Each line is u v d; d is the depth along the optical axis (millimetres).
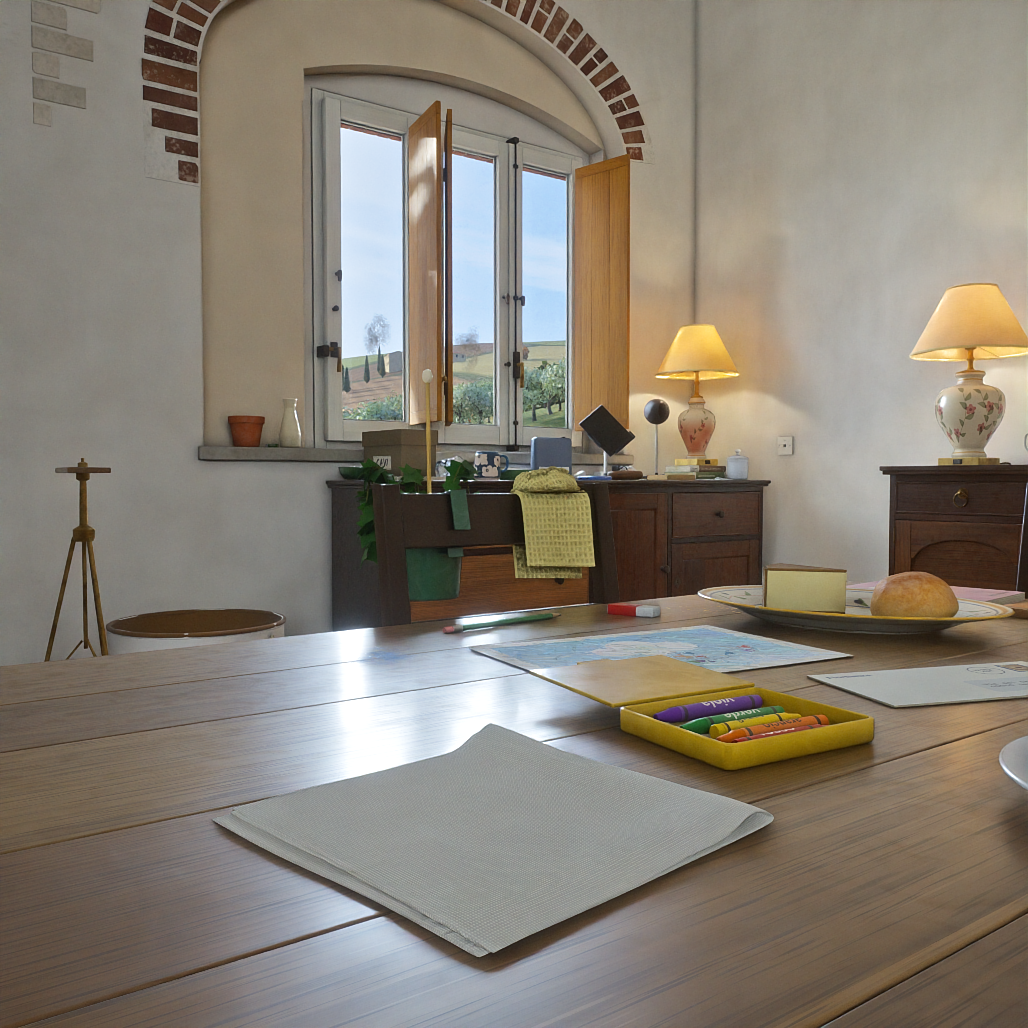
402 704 700
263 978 316
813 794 500
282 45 3573
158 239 3213
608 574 1474
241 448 3373
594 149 4538
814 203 4168
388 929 350
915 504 3285
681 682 689
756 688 683
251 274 3529
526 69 4241
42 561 3032
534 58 4266
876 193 3926
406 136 3968
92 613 3125
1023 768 484
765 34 4359
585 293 4437
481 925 343
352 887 381
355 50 3749
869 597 1175
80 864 410
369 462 1433
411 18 3892
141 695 730
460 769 528
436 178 3661
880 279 3920
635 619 1124
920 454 3796
